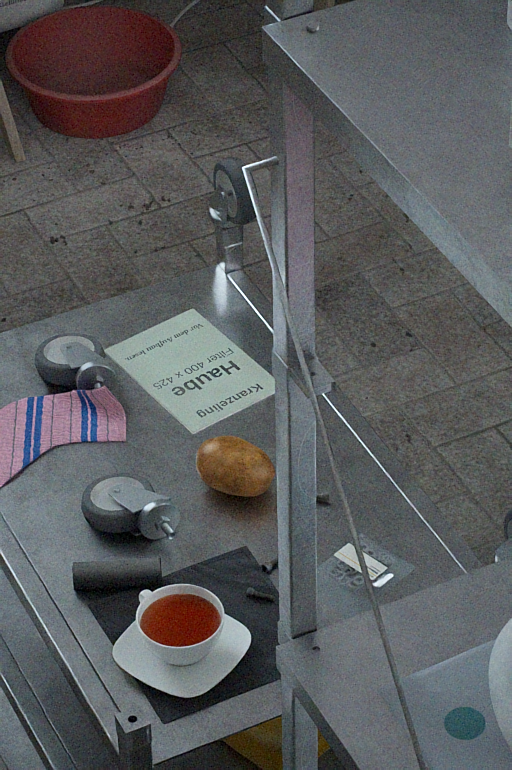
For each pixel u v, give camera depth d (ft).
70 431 9.763
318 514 9.367
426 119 5.698
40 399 9.930
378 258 14.330
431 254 14.349
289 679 7.600
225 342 10.194
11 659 10.115
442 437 13.054
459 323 13.827
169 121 15.528
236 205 10.246
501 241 5.313
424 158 5.571
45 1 15.942
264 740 9.615
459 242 5.347
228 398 9.906
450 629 7.669
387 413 13.220
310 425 7.068
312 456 7.158
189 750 8.437
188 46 16.236
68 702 9.918
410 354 13.616
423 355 13.607
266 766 9.535
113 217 14.714
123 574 8.998
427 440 13.037
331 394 9.932
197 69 16.008
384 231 14.541
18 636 10.219
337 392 9.941
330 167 15.082
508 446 12.985
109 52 15.985
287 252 6.587
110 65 16.020
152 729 8.515
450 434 13.072
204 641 8.548
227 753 9.683
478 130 5.657
